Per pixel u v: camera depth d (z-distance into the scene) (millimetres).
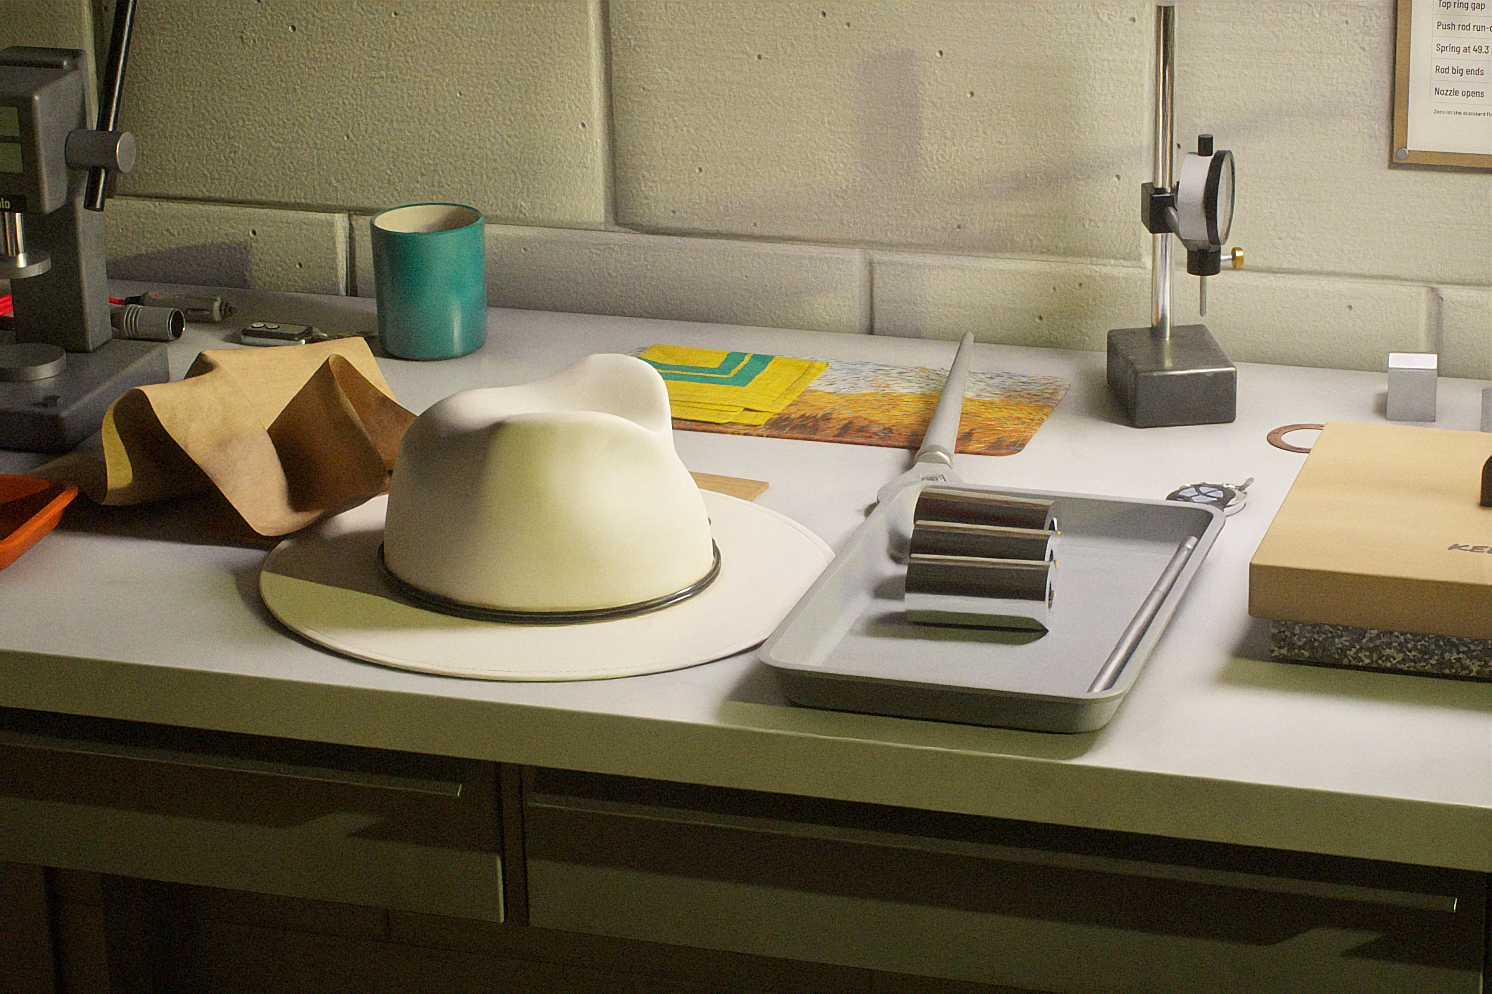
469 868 2220
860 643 2200
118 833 2290
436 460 2256
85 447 2566
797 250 2758
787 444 2534
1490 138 2562
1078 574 2293
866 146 2712
